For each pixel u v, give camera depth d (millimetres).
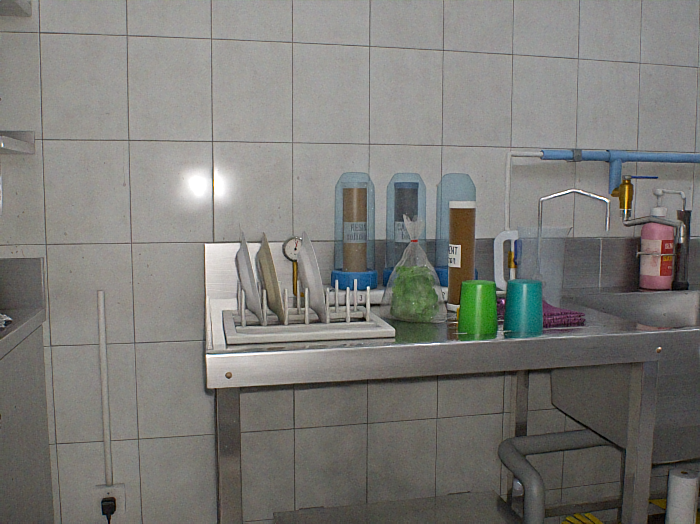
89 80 1576
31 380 1446
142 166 1623
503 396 1901
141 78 1601
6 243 1573
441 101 1770
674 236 1971
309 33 1677
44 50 1547
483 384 1881
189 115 1635
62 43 1554
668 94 1917
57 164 1580
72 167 1588
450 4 1748
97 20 1566
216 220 1675
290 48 1671
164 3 1595
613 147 1895
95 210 1609
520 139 1830
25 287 1573
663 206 1950
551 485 1964
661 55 1899
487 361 1190
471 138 1799
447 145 1787
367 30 1708
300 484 1794
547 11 1809
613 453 2000
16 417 1320
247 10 1639
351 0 1692
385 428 1830
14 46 1532
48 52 1550
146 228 1640
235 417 1123
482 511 1589
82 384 1644
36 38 1540
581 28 1836
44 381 1565
